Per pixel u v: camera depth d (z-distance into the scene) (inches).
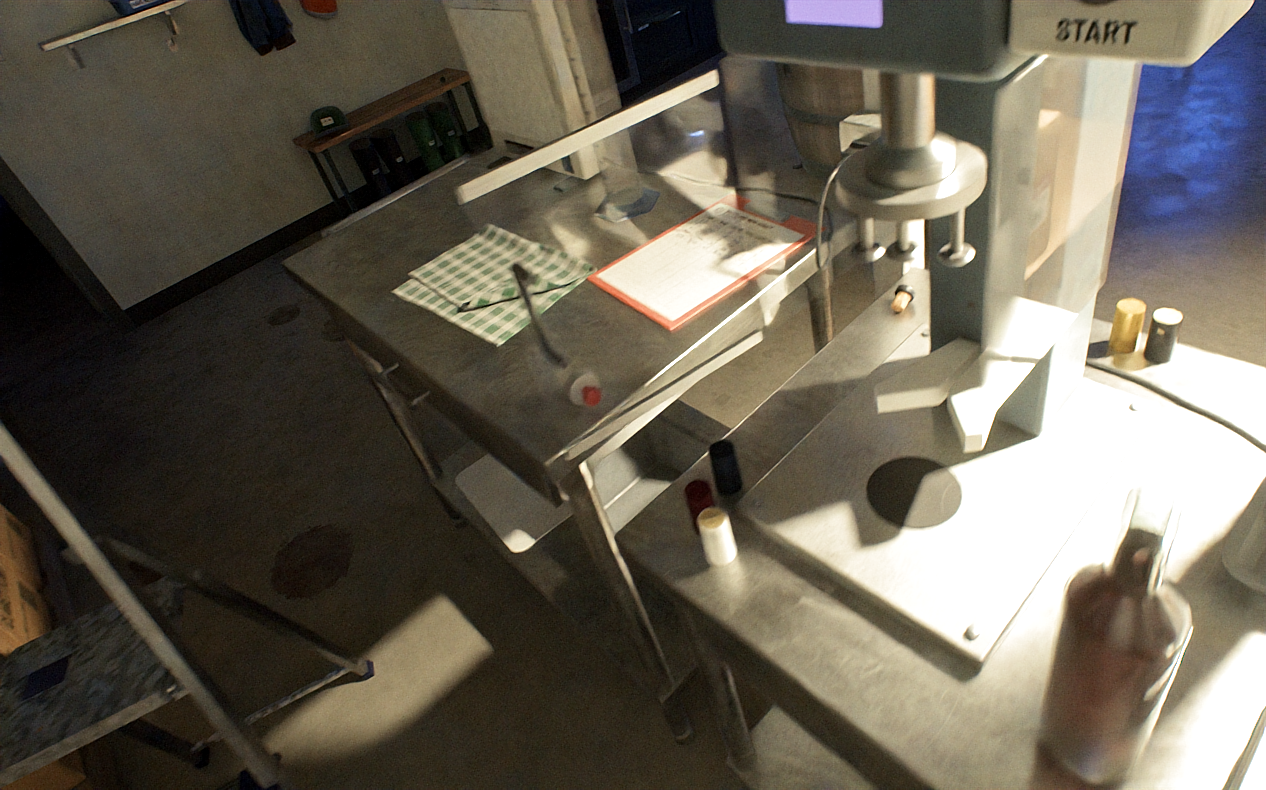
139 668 43.21
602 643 57.36
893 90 20.89
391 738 63.55
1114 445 31.43
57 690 43.26
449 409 48.36
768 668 28.83
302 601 77.60
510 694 64.39
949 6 15.97
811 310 51.11
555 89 55.15
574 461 37.10
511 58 56.99
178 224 137.01
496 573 75.02
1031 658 26.21
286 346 119.96
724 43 21.32
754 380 89.07
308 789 61.58
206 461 100.46
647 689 53.76
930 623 27.20
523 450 37.30
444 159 161.57
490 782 58.84
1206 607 26.23
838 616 29.08
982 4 15.46
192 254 140.20
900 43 17.30
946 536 29.86
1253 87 116.93
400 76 155.52
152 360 126.44
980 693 25.68
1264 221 91.18
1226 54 127.60
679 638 56.29
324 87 146.24
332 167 140.72
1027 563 28.17
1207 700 23.97
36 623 72.82
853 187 22.71
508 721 62.50
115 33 121.92
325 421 101.61
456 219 59.96
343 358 113.24
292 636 58.18
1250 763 20.91
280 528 86.99
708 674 40.52
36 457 38.52
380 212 64.65
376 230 61.83
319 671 70.41
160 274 137.69
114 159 127.33
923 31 16.72
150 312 138.61
